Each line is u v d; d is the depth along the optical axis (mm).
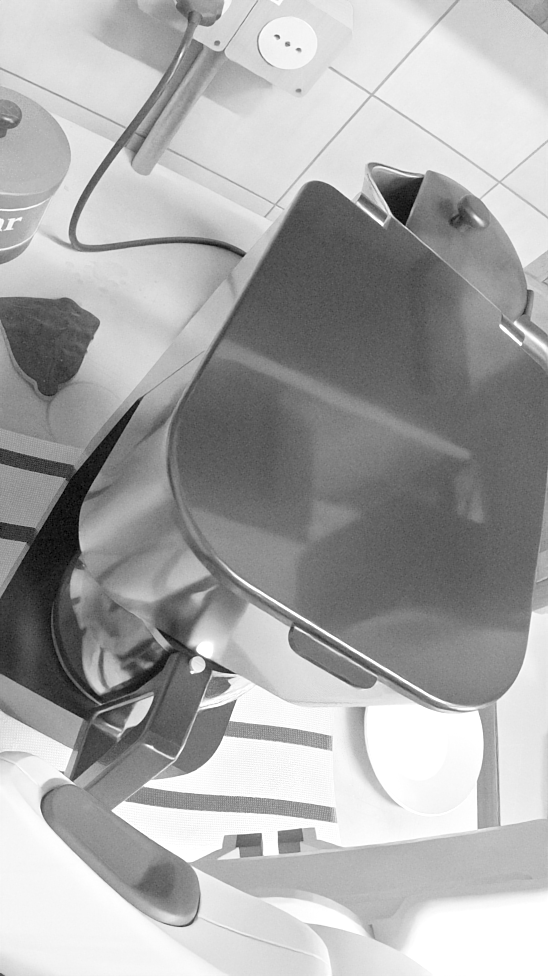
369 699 260
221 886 123
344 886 192
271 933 112
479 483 278
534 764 669
